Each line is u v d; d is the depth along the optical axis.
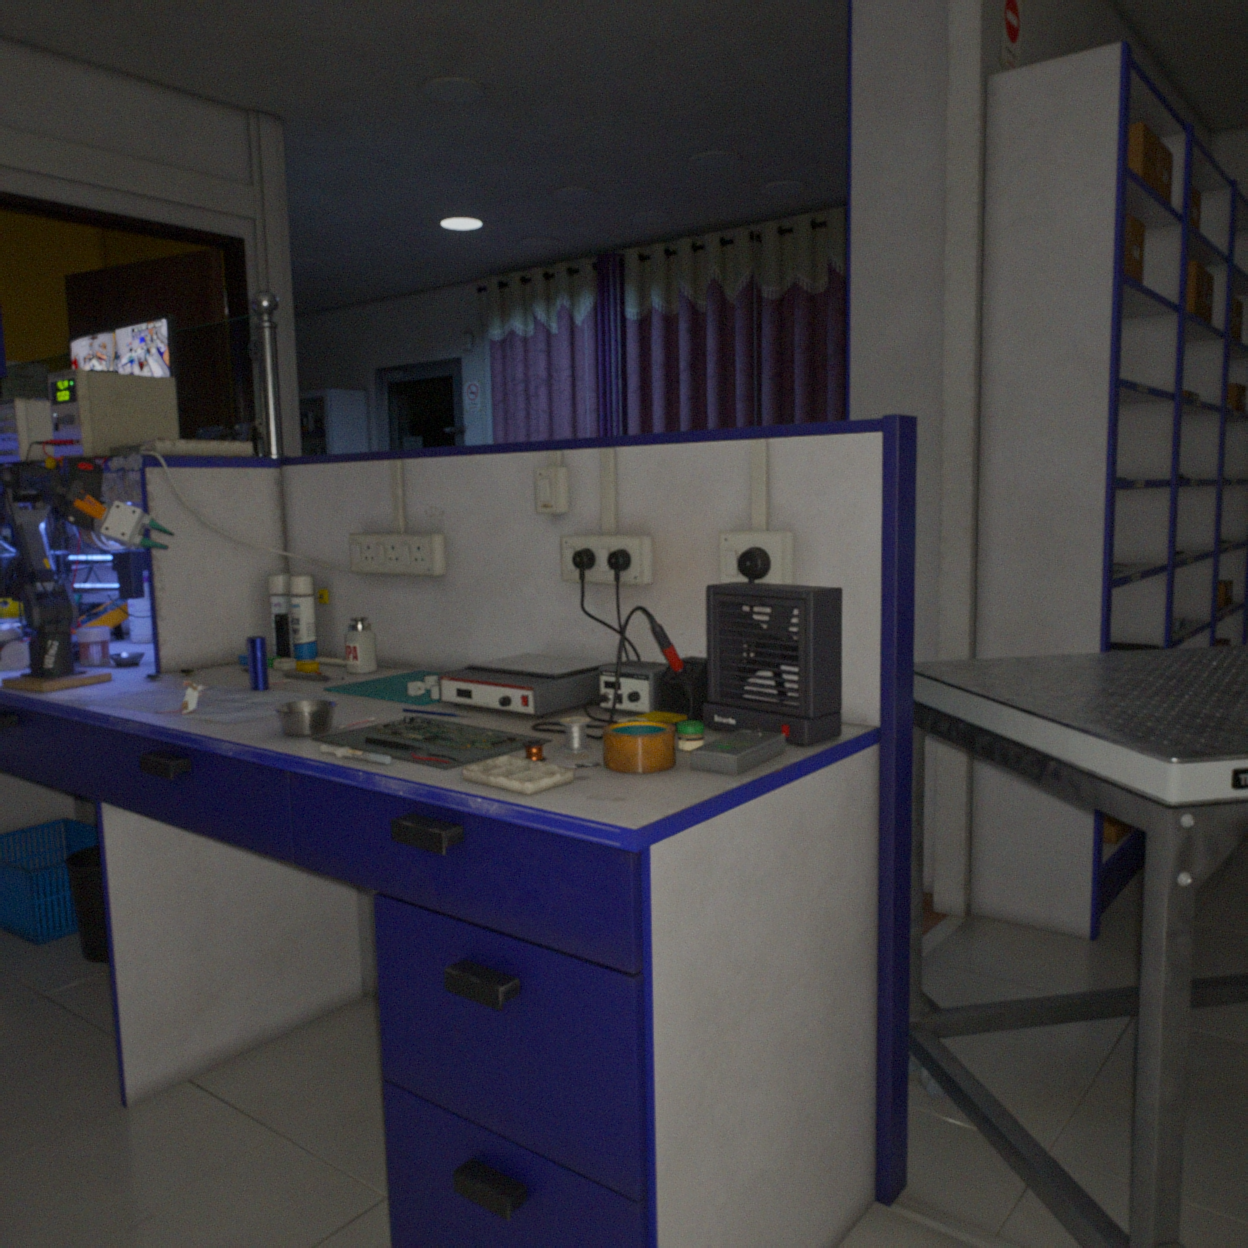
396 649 2.257
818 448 1.606
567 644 1.959
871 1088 1.649
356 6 3.269
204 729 1.677
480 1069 1.333
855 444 1.569
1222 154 4.606
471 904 1.309
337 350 8.373
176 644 2.259
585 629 1.928
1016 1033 2.199
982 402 2.654
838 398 5.636
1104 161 2.426
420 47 3.576
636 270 6.344
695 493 1.750
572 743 1.482
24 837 3.073
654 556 1.816
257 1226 1.661
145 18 3.319
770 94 4.066
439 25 3.413
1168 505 3.068
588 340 6.616
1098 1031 2.200
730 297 6.070
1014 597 2.659
